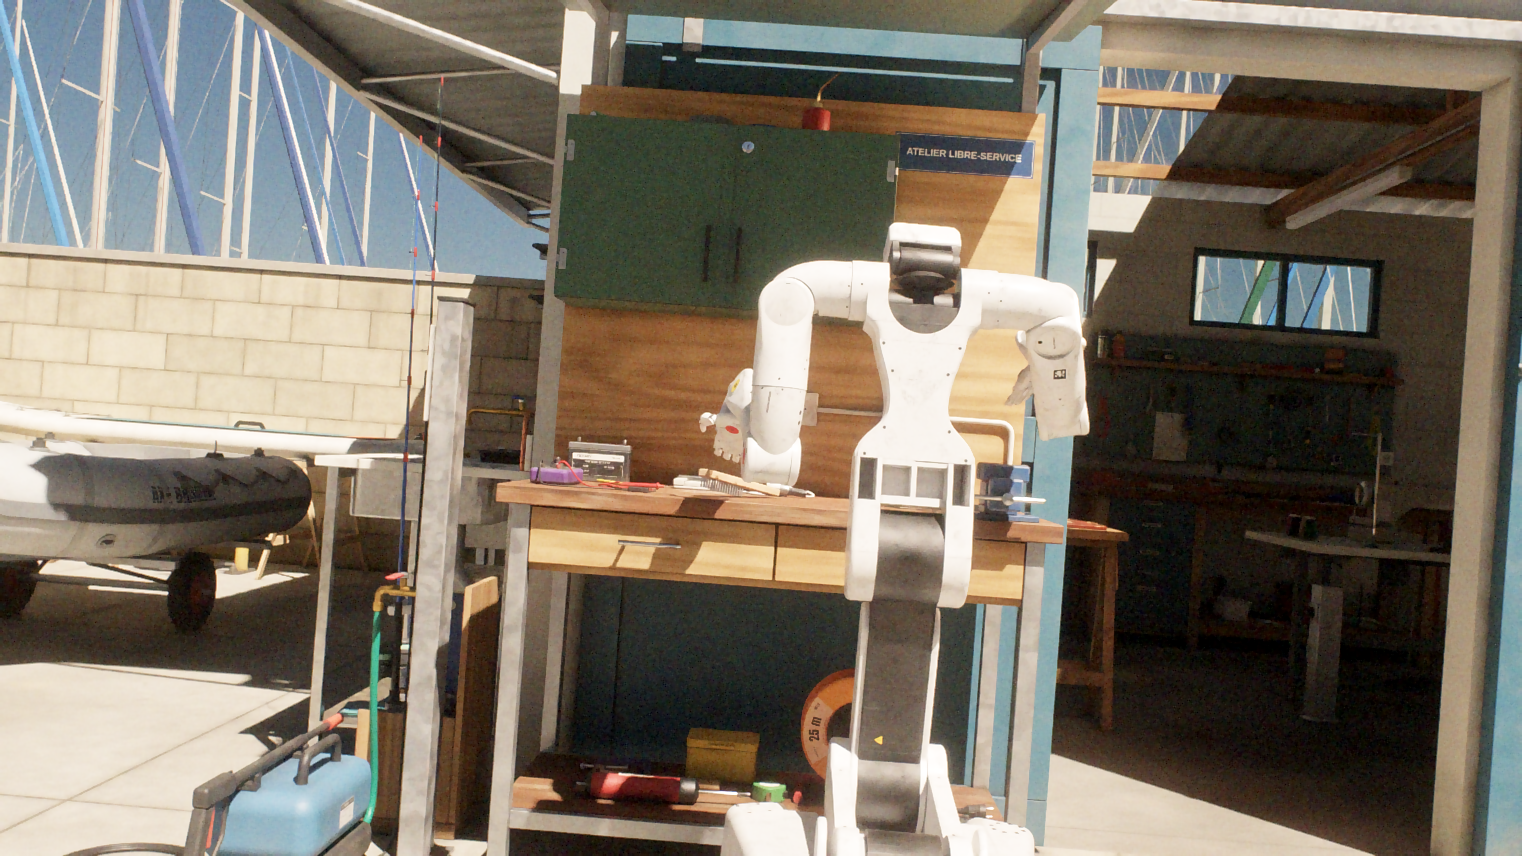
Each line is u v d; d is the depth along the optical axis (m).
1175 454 8.139
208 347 8.445
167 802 3.294
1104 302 8.198
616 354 3.349
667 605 3.457
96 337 8.470
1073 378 2.282
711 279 3.081
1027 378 2.842
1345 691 6.407
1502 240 3.448
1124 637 7.836
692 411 3.341
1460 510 3.558
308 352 8.424
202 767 3.631
